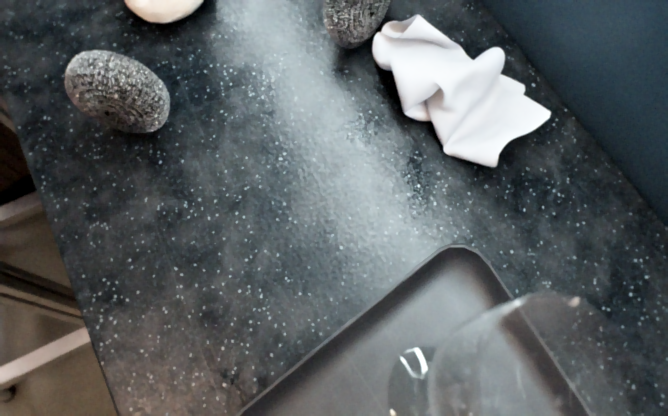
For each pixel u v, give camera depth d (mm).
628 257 363
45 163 391
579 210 376
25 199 1197
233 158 392
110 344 342
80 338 1081
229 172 388
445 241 367
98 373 1187
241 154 393
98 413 1155
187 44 431
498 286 338
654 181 365
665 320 346
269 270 360
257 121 404
